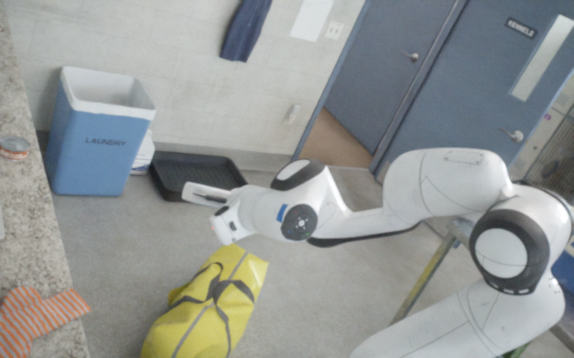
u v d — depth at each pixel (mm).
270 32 3627
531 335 826
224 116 3832
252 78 3762
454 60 4304
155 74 3431
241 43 3495
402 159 922
